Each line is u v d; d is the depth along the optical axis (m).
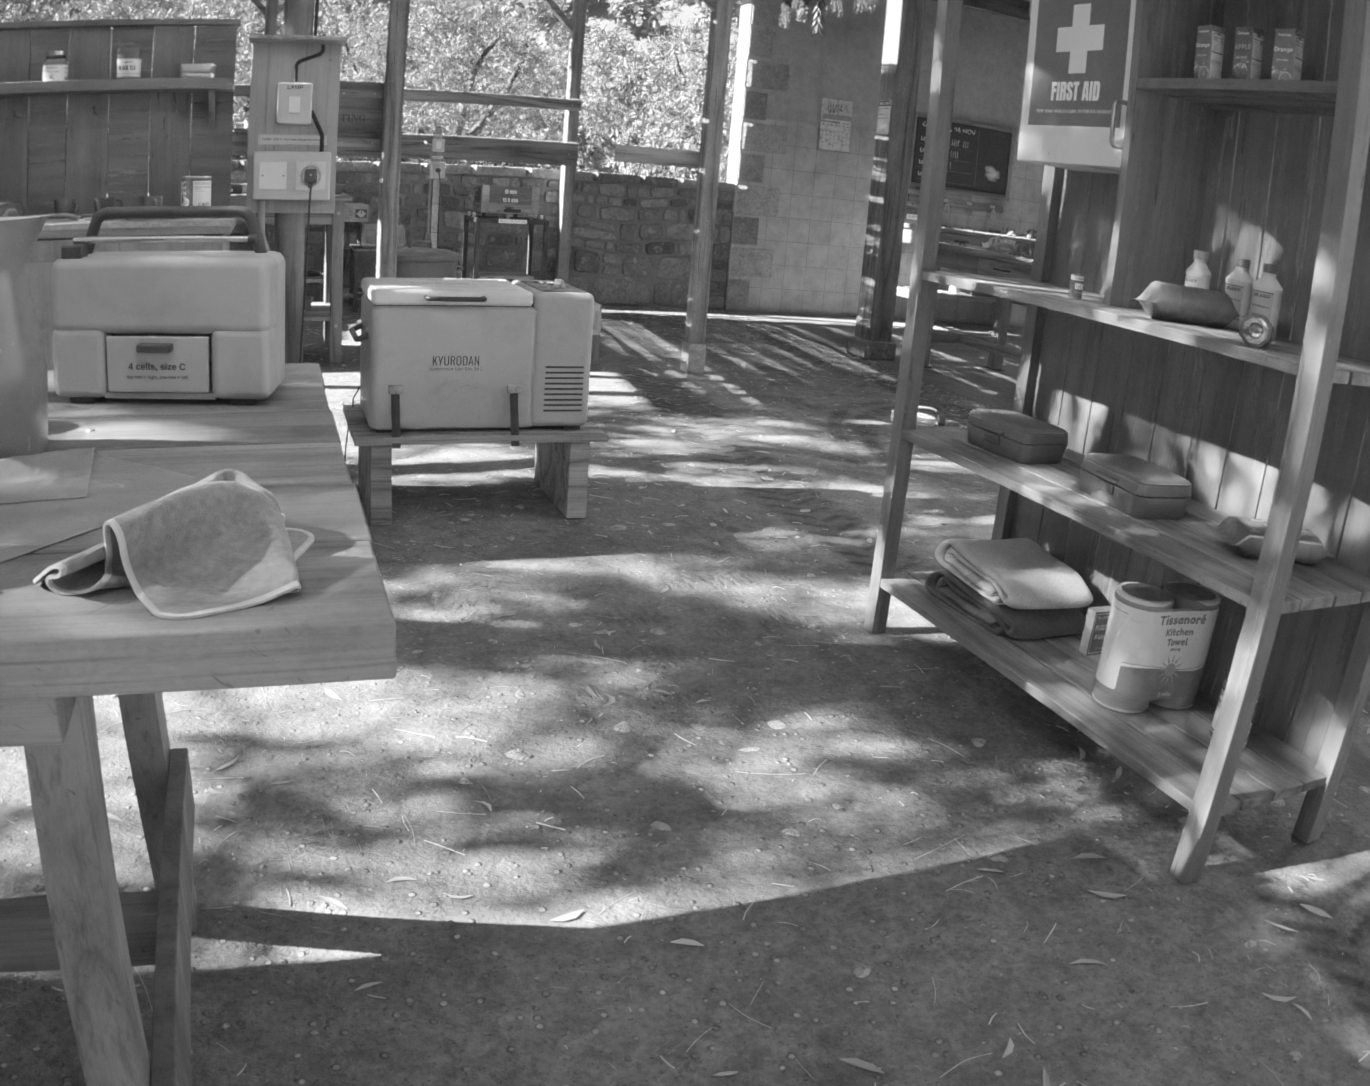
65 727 0.595
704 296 5.779
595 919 1.524
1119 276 1.964
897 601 2.844
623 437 4.350
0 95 2.633
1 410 0.783
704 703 2.206
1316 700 1.794
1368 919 1.555
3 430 0.790
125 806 1.653
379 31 16.504
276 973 1.337
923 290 2.353
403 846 1.648
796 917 1.562
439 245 8.065
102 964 0.728
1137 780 1.998
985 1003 1.389
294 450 0.912
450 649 2.353
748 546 3.178
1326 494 1.763
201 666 0.561
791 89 8.542
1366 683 1.679
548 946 1.457
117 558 0.600
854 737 2.113
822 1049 1.297
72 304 0.997
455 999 1.336
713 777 1.933
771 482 3.874
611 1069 1.244
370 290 2.954
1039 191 9.642
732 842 1.741
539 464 3.575
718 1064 1.264
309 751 1.889
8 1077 1.075
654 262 8.681
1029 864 1.716
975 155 9.270
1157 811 1.889
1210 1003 1.377
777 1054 1.285
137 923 1.011
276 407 1.064
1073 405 2.416
